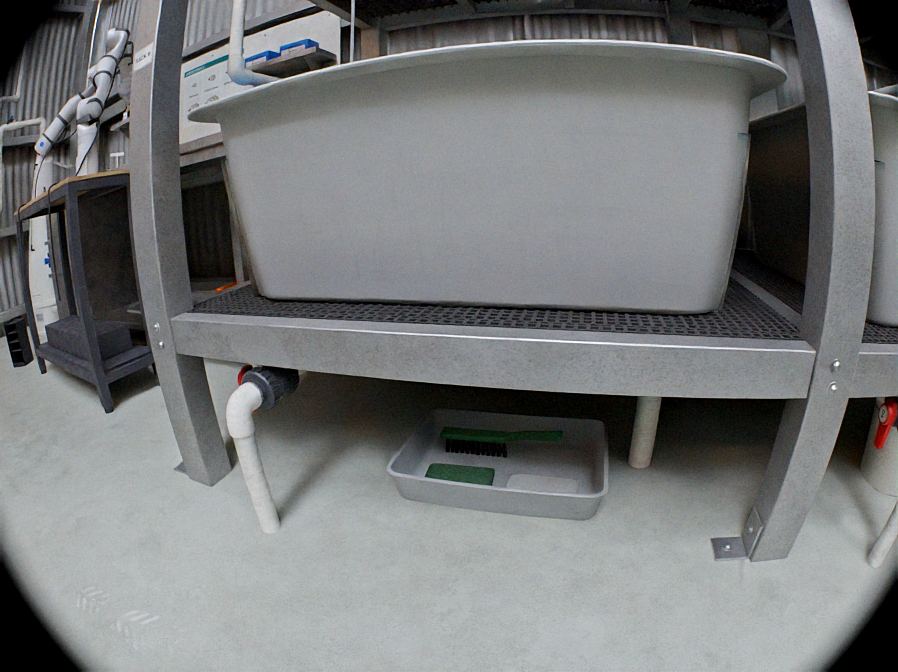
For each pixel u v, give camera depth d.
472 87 0.650
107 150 2.755
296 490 0.970
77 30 2.404
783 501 0.584
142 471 0.978
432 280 0.801
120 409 1.316
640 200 0.652
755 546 0.628
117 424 1.210
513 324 0.707
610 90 0.596
